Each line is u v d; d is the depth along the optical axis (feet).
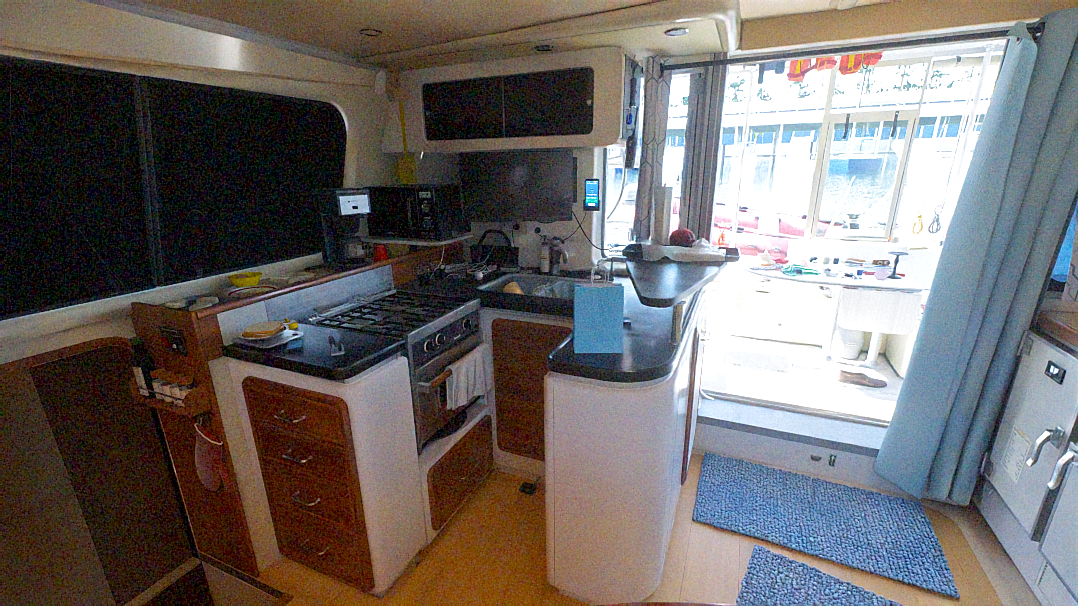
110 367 5.793
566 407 4.566
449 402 6.049
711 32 5.581
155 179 5.024
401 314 6.557
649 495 4.723
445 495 6.181
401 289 7.334
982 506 6.306
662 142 7.028
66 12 3.885
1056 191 5.166
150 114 4.763
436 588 5.610
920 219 14.381
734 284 13.346
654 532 4.933
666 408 4.526
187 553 6.403
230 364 5.166
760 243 17.832
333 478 4.878
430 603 5.421
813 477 7.363
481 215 7.621
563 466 4.784
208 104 5.209
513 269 8.321
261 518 5.808
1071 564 4.499
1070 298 5.345
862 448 7.092
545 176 7.384
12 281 4.316
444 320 5.851
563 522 4.994
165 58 4.597
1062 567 4.606
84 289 4.834
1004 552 5.998
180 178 5.239
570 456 4.712
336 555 5.265
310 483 5.077
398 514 5.380
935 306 6.044
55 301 4.658
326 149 6.846
